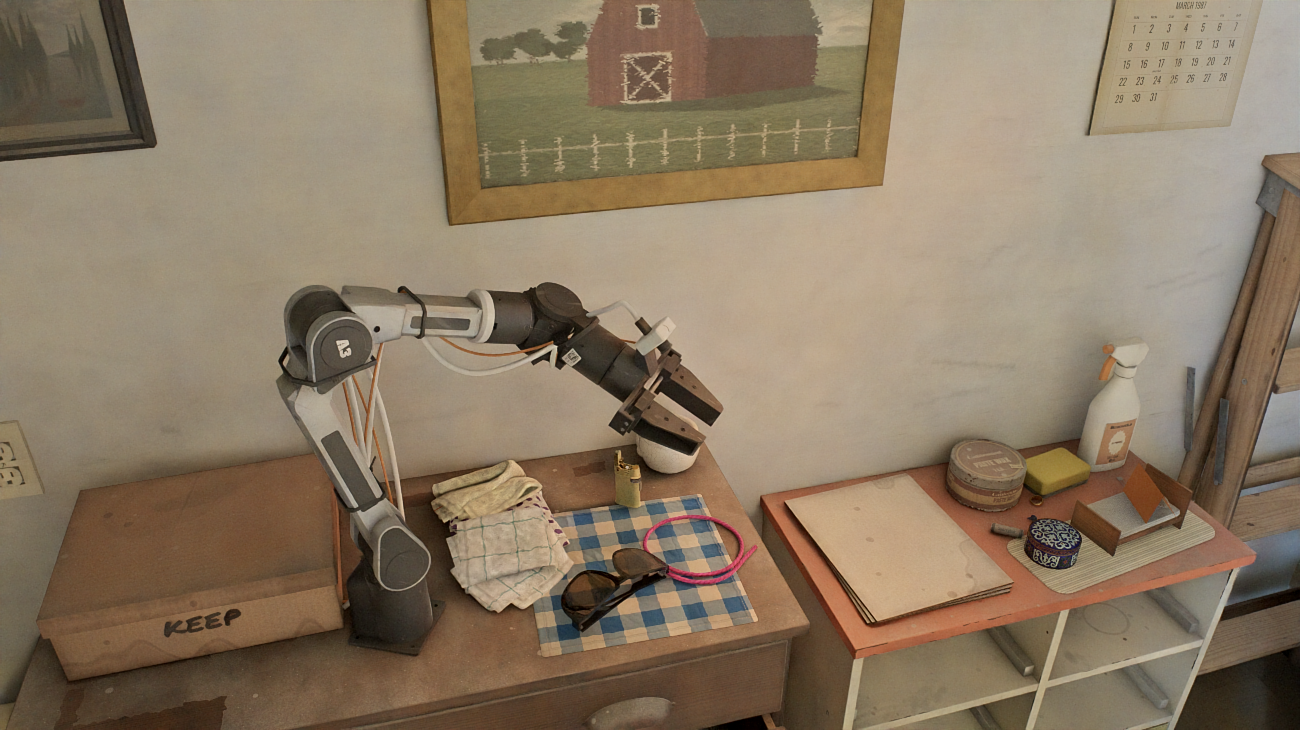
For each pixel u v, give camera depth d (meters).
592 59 1.179
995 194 1.455
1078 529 1.515
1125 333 1.670
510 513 1.228
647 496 1.365
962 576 1.409
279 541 1.121
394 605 1.079
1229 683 2.165
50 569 1.319
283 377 0.937
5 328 1.149
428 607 1.120
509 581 1.182
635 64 1.196
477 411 1.388
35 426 1.218
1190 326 1.708
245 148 1.131
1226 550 1.473
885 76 1.288
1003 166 1.435
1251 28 1.431
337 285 1.242
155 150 1.103
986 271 1.520
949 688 1.481
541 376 1.390
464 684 1.058
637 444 1.433
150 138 1.078
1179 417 1.816
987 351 1.600
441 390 1.356
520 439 1.431
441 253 1.260
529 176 1.230
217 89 1.091
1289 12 1.445
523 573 1.194
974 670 1.513
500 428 1.412
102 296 1.165
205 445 1.296
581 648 1.106
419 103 1.162
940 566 1.429
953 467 1.585
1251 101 1.506
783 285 1.429
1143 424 1.796
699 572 1.222
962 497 1.578
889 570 1.422
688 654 1.111
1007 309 1.569
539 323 1.041
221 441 1.300
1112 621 1.605
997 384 1.642
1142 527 1.469
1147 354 1.710
